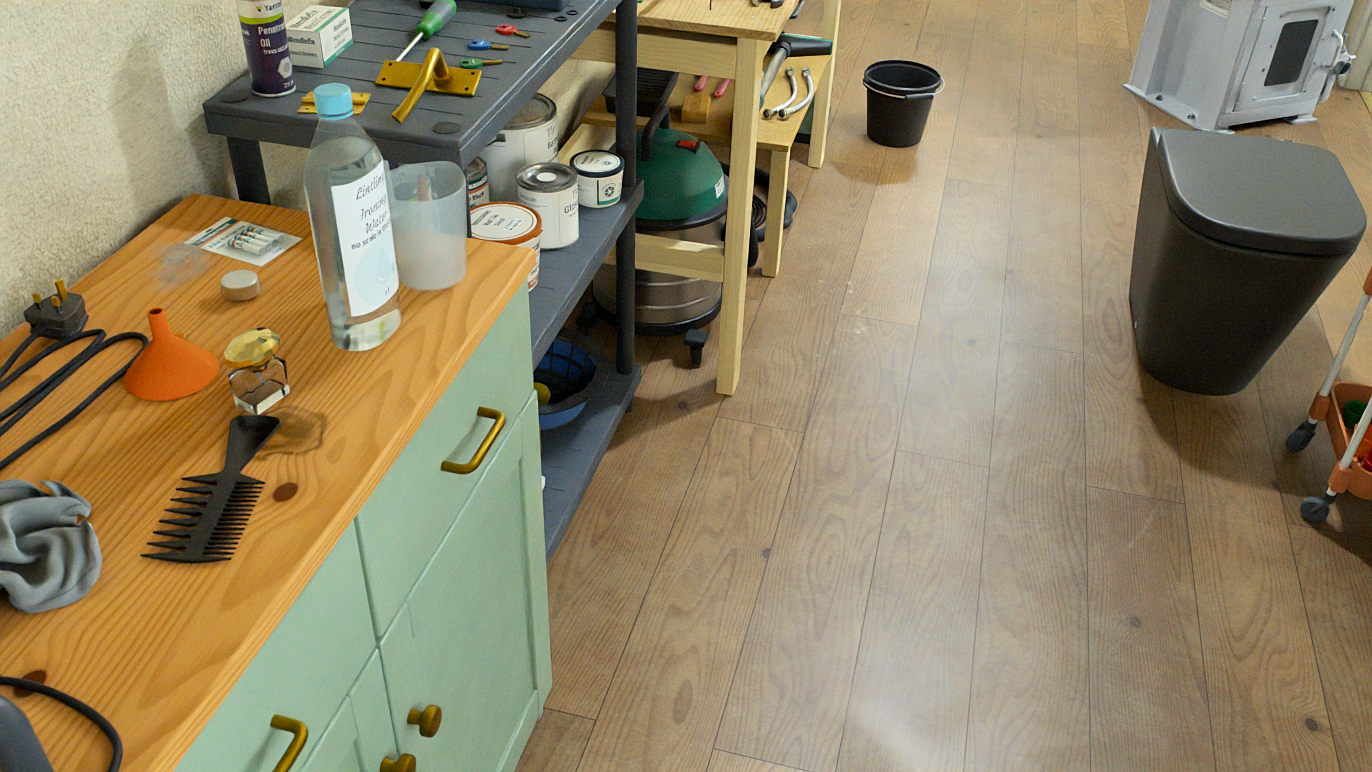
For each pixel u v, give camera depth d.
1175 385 2.637
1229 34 3.603
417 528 1.190
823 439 2.458
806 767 1.814
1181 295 2.443
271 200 1.671
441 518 1.249
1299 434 2.444
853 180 3.419
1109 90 4.028
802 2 2.426
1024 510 2.301
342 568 1.039
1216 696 1.948
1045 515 2.291
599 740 1.841
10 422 1.080
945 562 2.180
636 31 2.033
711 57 2.141
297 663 0.988
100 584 0.931
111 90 1.316
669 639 2.011
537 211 1.957
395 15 1.692
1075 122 3.802
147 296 1.266
